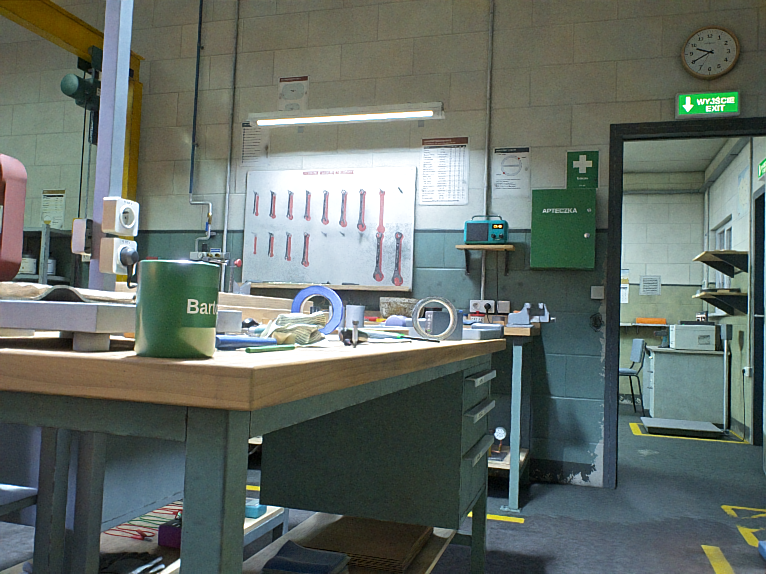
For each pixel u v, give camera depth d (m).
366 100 4.416
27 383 0.650
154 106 4.895
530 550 2.713
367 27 4.447
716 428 5.914
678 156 7.541
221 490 0.627
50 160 5.139
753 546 2.876
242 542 0.661
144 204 4.866
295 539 2.131
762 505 3.579
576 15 4.055
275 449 1.992
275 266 4.511
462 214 4.181
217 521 0.626
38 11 3.983
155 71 4.912
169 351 0.636
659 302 8.233
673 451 5.106
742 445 5.509
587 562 2.599
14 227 1.335
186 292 0.642
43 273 4.710
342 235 4.383
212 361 0.616
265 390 0.603
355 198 4.375
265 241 4.545
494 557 2.615
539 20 4.118
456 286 4.163
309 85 4.543
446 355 1.380
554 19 4.092
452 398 1.848
